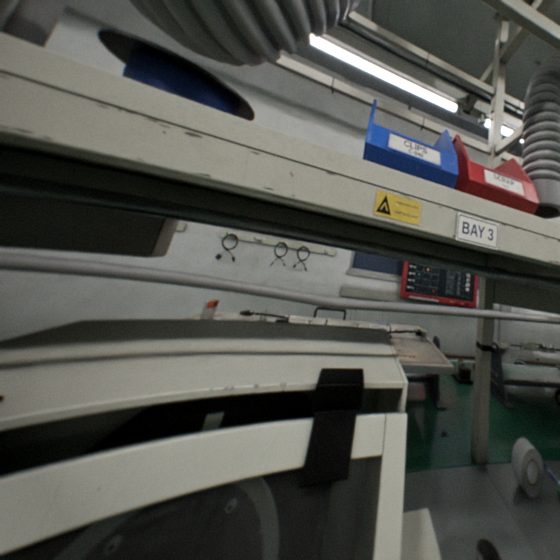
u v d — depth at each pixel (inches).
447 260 19.73
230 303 92.13
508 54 34.43
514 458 24.49
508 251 12.30
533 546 19.68
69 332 9.94
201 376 7.58
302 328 12.72
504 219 12.43
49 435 10.20
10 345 9.00
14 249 79.51
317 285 103.23
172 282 7.78
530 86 20.74
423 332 38.69
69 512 5.66
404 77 41.62
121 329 10.36
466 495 22.08
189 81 12.77
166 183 19.78
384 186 10.23
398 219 10.27
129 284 84.63
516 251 12.47
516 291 30.81
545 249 13.25
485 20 94.88
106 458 5.98
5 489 5.62
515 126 49.06
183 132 8.06
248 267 95.50
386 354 11.18
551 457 29.49
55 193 12.75
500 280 21.42
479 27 97.78
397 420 8.10
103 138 7.47
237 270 94.19
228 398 9.06
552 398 45.04
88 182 18.54
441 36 104.24
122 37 11.67
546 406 41.44
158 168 7.80
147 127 7.80
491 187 13.80
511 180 14.88
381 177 10.24
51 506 5.65
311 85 114.57
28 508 5.60
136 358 8.34
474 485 23.22
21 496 5.63
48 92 7.32
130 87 7.80
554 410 40.78
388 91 111.34
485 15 93.18
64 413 6.30
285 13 8.96
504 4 15.39
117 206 13.29
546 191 16.97
